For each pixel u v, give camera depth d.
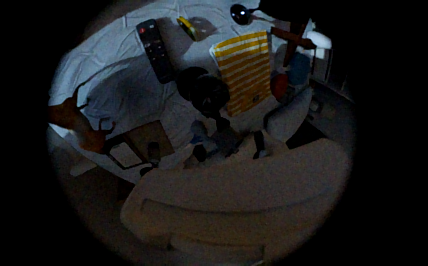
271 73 0.342
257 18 0.182
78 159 0.271
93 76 0.140
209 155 0.507
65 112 0.075
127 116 0.243
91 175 0.649
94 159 0.256
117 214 0.656
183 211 0.055
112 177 0.943
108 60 0.141
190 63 0.230
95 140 0.135
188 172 0.084
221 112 0.368
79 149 0.203
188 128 0.355
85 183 0.521
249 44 0.204
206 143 0.280
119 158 0.293
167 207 0.061
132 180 0.410
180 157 0.431
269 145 0.085
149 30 0.134
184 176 0.081
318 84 0.925
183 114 0.315
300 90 0.545
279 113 0.459
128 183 0.670
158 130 0.307
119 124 0.244
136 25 0.115
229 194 0.053
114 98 0.199
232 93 0.285
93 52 0.109
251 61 0.240
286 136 0.545
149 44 0.153
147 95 0.237
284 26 0.211
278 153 0.061
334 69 0.540
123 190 0.630
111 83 0.175
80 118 0.107
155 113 0.276
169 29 0.158
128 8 0.086
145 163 0.360
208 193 0.059
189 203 0.057
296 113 0.459
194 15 0.151
